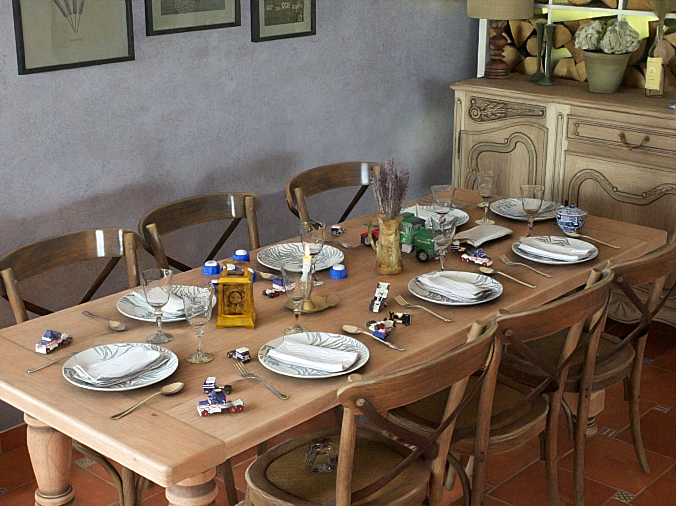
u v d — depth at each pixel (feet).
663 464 12.228
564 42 16.538
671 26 15.485
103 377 8.151
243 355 8.622
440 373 7.862
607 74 15.242
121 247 10.996
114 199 12.881
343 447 7.922
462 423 9.899
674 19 15.838
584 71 16.401
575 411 12.536
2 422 12.348
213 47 13.539
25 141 11.811
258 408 7.894
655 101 14.788
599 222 12.471
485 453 9.532
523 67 17.119
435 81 17.111
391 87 16.323
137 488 9.709
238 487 11.733
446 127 17.588
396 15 16.060
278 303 9.946
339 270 10.577
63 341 8.968
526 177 15.767
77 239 10.746
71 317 9.596
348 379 7.629
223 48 13.665
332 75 15.288
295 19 14.421
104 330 9.310
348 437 7.862
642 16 16.254
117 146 12.752
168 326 9.403
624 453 12.471
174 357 8.579
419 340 9.120
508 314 8.748
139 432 7.530
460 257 11.101
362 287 10.360
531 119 15.503
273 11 14.091
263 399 8.036
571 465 12.204
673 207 14.325
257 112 14.343
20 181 11.869
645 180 14.482
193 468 7.230
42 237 12.234
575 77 16.551
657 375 14.523
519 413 10.102
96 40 12.196
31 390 8.167
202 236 14.070
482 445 9.491
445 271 10.570
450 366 7.919
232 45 13.768
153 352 8.613
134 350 8.678
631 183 14.631
